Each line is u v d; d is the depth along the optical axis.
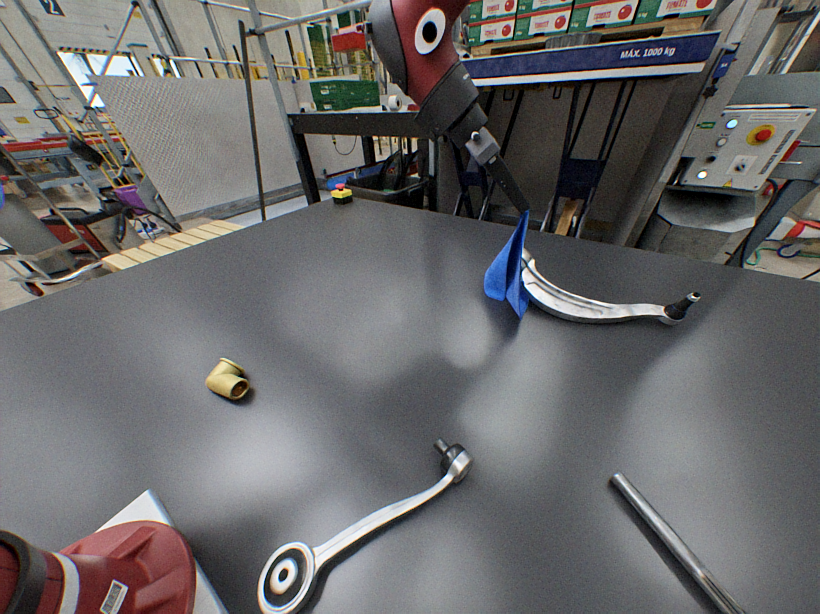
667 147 1.240
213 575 0.272
